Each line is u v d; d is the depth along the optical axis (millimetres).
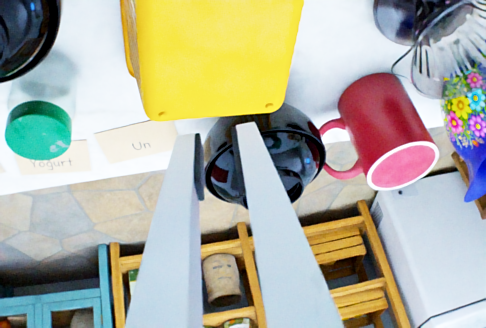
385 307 2284
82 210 2124
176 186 133
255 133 156
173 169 142
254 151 145
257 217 113
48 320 2129
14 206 1985
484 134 437
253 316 2284
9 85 390
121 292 2240
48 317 2139
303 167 429
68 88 411
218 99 349
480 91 447
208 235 2552
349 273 2708
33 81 394
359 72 476
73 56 384
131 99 441
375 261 2636
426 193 2402
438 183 2442
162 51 301
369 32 433
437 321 1972
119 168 521
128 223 2292
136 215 2248
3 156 461
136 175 1994
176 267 101
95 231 2295
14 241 2221
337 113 523
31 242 2261
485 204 2190
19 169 482
